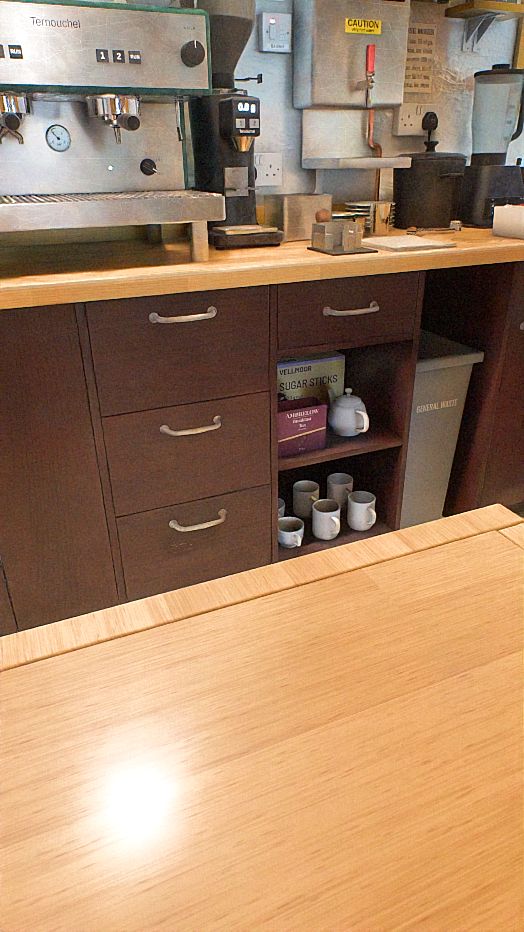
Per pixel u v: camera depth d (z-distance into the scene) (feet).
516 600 0.739
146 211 3.986
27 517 4.430
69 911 0.439
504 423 6.004
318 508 5.999
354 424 5.535
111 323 4.103
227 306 4.379
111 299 4.040
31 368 4.017
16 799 0.517
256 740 0.566
